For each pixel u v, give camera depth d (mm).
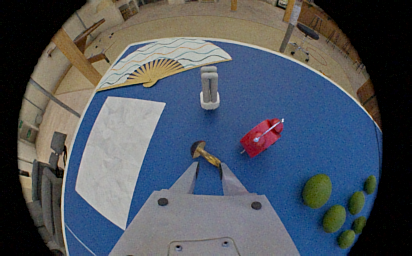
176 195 74
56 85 1768
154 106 274
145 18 2140
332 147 213
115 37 1963
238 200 69
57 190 585
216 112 258
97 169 245
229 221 53
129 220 211
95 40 2341
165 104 273
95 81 772
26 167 790
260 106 255
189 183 114
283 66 288
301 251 157
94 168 247
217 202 68
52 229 395
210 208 63
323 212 176
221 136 243
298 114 244
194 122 255
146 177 233
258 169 221
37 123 1496
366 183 143
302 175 208
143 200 221
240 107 257
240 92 267
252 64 292
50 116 1515
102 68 1543
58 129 1319
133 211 216
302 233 172
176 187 105
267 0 2396
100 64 1609
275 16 1889
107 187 232
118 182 234
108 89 313
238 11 1886
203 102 224
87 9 1170
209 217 56
